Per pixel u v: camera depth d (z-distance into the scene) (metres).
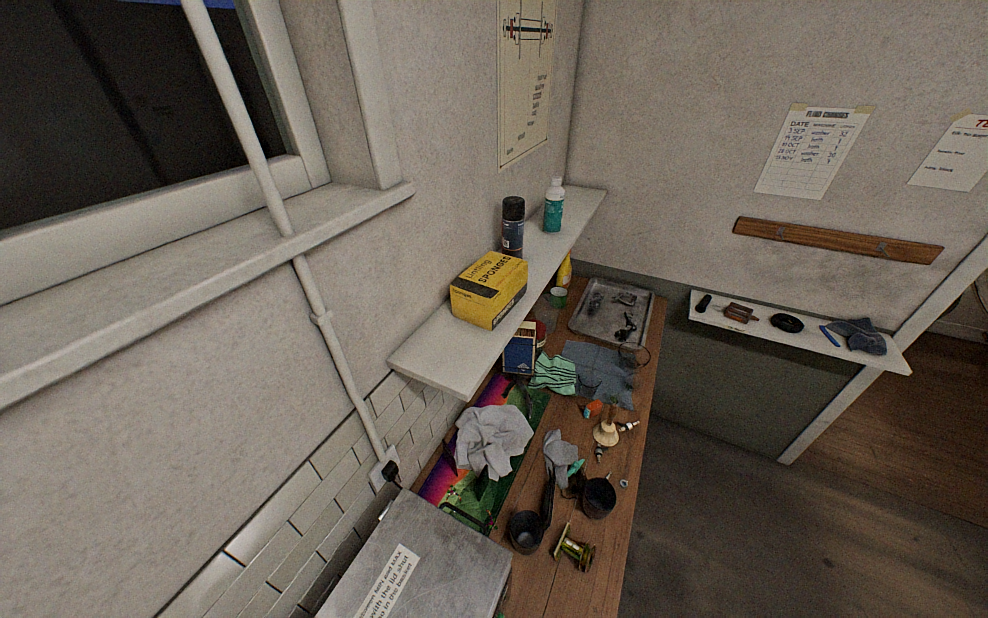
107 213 0.385
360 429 0.710
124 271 0.387
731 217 1.402
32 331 0.305
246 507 0.522
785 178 1.254
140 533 0.401
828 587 1.484
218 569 0.497
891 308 1.318
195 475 0.441
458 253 0.904
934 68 0.972
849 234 1.244
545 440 1.105
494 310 0.779
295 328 0.517
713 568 1.544
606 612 0.772
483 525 0.733
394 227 0.655
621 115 1.388
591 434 1.123
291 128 0.545
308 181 0.591
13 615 0.323
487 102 0.838
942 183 1.082
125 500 0.379
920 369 2.446
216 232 0.466
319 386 0.590
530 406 1.127
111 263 0.399
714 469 1.901
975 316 2.583
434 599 0.589
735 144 1.270
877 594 1.462
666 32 1.192
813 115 1.133
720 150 1.300
